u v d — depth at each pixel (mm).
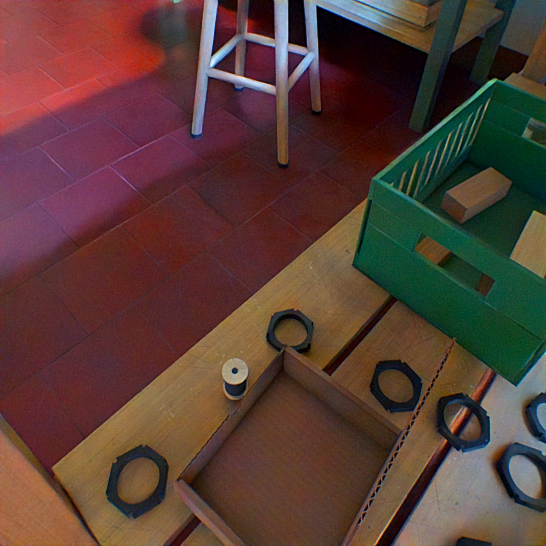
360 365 570
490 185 757
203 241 1039
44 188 1129
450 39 1175
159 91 1446
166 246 1024
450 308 576
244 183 1176
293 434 508
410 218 552
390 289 640
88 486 467
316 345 586
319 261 678
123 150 1242
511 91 734
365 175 1221
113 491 455
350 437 509
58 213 1075
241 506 459
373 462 493
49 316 892
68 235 1032
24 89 1417
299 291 641
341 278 659
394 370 568
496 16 1381
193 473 462
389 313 623
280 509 459
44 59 1543
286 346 534
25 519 370
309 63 1231
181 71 1534
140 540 438
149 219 1076
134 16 1796
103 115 1345
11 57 1542
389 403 529
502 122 768
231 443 499
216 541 441
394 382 557
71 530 436
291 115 1392
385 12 1338
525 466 500
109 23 1746
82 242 1020
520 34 1464
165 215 1087
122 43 1645
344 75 1568
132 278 961
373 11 1355
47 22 1726
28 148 1228
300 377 538
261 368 561
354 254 660
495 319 534
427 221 536
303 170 1222
